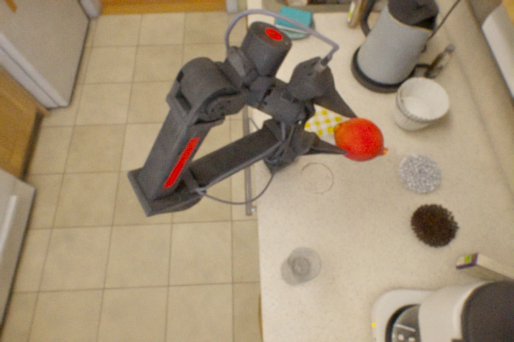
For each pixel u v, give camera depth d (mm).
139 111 1946
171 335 1452
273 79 451
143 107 1958
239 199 1722
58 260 1583
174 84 428
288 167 805
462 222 752
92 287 1533
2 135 1552
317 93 404
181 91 432
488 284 384
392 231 742
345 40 984
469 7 907
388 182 792
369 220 752
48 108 1950
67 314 1483
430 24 782
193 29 2227
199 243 1624
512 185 775
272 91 459
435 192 782
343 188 785
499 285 381
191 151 490
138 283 1543
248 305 1507
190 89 408
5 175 1471
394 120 838
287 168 805
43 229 1645
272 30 426
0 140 1538
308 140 455
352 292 687
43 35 1692
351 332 655
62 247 1609
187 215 1684
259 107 484
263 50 403
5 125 1574
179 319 1480
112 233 1641
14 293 1518
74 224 1658
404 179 768
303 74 410
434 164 813
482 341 356
